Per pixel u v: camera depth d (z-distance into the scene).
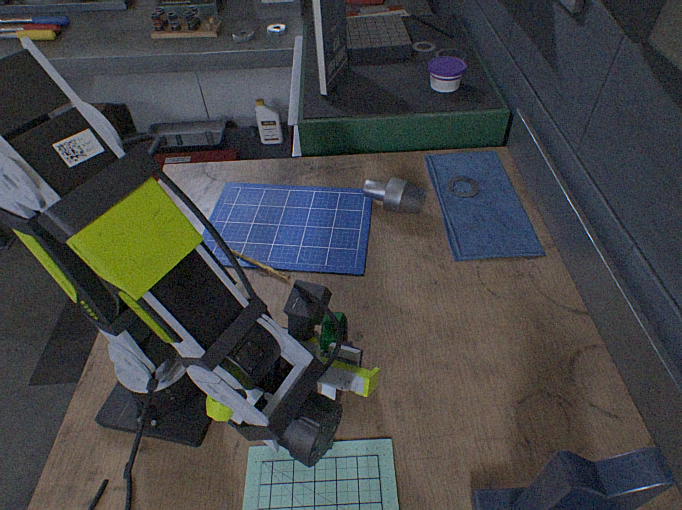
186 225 0.354
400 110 0.990
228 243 0.806
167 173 0.958
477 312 0.691
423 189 0.815
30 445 1.484
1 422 1.541
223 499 0.528
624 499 0.374
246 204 0.877
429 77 1.087
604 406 0.587
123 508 0.526
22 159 0.284
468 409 0.589
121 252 0.319
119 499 0.532
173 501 0.528
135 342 0.470
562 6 0.780
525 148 0.881
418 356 0.644
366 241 0.798
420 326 0.678
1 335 1.779
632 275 0.626
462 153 0.963
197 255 0.363
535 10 0.883
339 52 1.059
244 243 0.805
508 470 0.538
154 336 0.497
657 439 0.547
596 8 0.681
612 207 0.663
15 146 0.284
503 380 0.615
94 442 0.578
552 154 0.840
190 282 0.357
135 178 0.326
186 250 0.353
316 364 0.409
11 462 1.451
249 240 0.809
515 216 0.826
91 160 0.313
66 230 0.296
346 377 0.498
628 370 0.594
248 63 1.485
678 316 0.545
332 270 0.755
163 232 0.341
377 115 0.985
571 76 0.760
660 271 0.571
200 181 0.936
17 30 1.562
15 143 0.284
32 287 1.939
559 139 0.811
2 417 1.553
